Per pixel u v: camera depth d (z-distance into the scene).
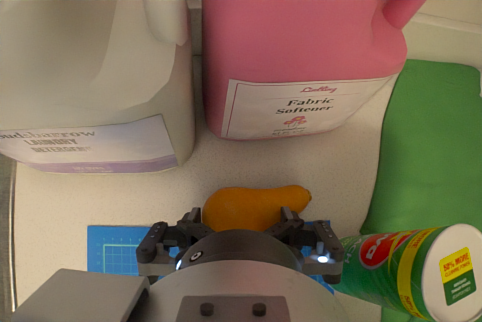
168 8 0.153
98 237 0.311
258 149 0.353
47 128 0.181
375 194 0.347
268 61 0.189
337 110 0.281
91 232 0.311
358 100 0.265
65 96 0.157
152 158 0.268
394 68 0.216
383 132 0.370
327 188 0.347
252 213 0.266
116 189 0.329
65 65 0.147
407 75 0.397
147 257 0.189
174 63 0.181
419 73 0.400
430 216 0.343
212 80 0.233
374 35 0.204
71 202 0.320
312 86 0.225
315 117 0.292
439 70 0.407
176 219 0.326
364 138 0.368
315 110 0.274
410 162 0.360
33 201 0.316
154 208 0.327
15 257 0.296
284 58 0.187
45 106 0.157
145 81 0.173
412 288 0.159
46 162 0.262
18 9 0.105
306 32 0.168
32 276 0.293
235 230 0.162
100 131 0.192
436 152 0.367
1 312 0.274
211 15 0.171
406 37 0.353
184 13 0.166
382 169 0.356
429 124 0.378
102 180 0.330
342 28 0.168
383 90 0.390
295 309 0.080
